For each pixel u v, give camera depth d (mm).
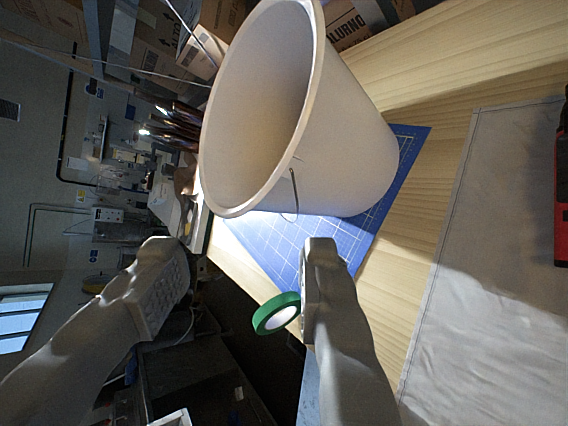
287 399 1602
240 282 714
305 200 272
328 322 66
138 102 4400
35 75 3472
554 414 216
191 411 1608
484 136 283
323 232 469
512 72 270
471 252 280
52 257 4021
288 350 1651
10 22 3215
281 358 1699
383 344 351
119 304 73
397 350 334
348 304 74
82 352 59
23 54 3353
